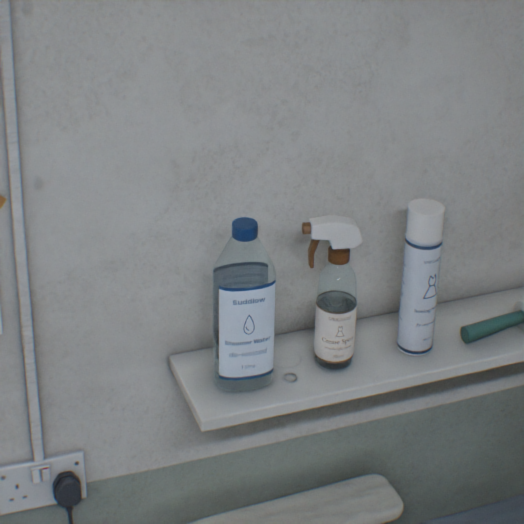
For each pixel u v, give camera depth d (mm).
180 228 1723
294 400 1711
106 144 1624
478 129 1839
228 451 1933
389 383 1761
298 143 1734
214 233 1747
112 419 1823
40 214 1633
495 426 2135
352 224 1690
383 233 1858
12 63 1514
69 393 1775
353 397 1747
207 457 1923
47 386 1756
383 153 1794
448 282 1948
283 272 1821
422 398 2038
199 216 1726
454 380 2048
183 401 1857
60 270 1681
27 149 1585
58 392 1767
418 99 1776
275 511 1951
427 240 1727
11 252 1641
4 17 1483
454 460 2134
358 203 1817
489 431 2135
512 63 1809
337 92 1720
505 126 1856
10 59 1510
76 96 1578
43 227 1643
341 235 1693
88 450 1832
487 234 1935
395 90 1754
